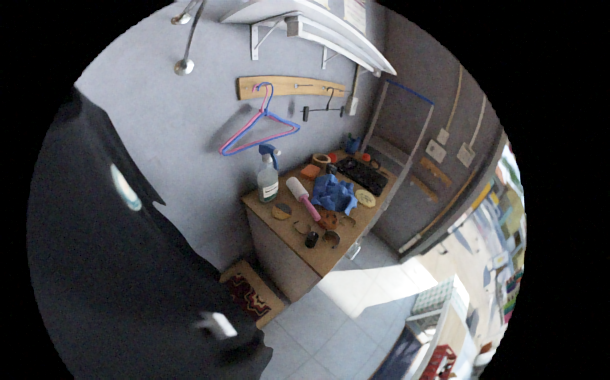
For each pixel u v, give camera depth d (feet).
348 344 3.071
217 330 0.465
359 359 2.772
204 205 1.640
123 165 0.472
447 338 1.255
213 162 1.357
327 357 2.921
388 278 4.054
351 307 3.654
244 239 2.773
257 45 0.599
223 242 2.374
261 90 1.037
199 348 0.331
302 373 2.705
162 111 0.681
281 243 1.875
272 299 2.654
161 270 0.464
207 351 0.385
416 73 0.929
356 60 0.806
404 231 3.910
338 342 3.133
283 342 3.207
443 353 0.927
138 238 0.383
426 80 0.864
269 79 0.976
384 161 3.334
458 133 1.052
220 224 2.054
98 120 0.211
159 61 0.334
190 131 0.973
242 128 1.173
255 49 0.649
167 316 0.271
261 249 2.874
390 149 2.744
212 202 1.700
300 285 2.286
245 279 2.836
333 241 1.614
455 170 1.631
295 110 1.512
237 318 1.001
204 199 1.586
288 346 3.146
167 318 0.267
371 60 0.814
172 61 0.404
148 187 0.790
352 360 2.787
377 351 2.815
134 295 0.204
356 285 4.006
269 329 3.399
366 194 1.984
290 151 2.017
